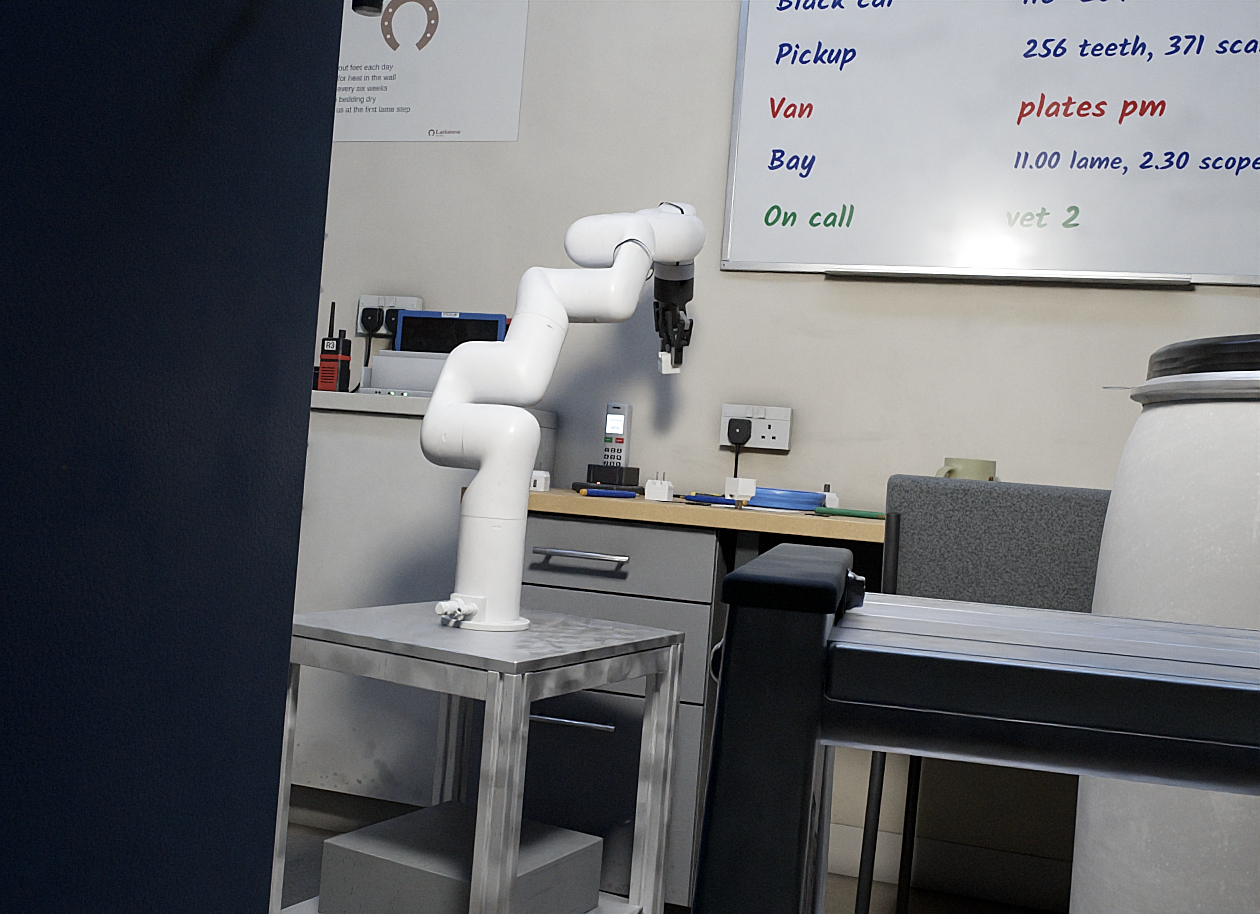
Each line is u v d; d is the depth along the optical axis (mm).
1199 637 475
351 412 2538
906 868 2237
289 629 524
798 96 2644
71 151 389
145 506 433
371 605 2508
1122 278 2392
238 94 466
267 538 504
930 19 2568
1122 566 1212
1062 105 2485
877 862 2544
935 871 2509
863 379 2593
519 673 1508
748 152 2672
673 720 1875
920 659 367
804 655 365
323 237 528
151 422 433
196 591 463
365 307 2911
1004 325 2514
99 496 412
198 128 446
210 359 462
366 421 2527
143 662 438
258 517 497
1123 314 2448
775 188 2652
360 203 2961
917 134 2567
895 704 363
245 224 476
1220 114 2398
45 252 382
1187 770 366
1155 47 2437
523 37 2850
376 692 2497
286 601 520
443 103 2904
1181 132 2417
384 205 2942
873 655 369
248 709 500
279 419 506
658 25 2756
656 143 2747
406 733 2474
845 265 2551
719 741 360
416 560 2482
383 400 2495
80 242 396
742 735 359
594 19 2802
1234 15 2397
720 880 345
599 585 2115
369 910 1690
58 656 399
